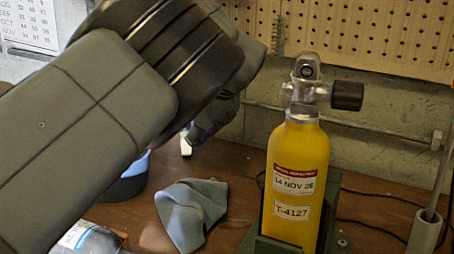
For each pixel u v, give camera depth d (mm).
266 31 905
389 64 831
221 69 317
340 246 786
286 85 585
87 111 272
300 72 560
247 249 781
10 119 249
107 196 885
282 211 633
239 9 909
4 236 224
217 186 893
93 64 286
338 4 823
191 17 324
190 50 313
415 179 935
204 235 821
